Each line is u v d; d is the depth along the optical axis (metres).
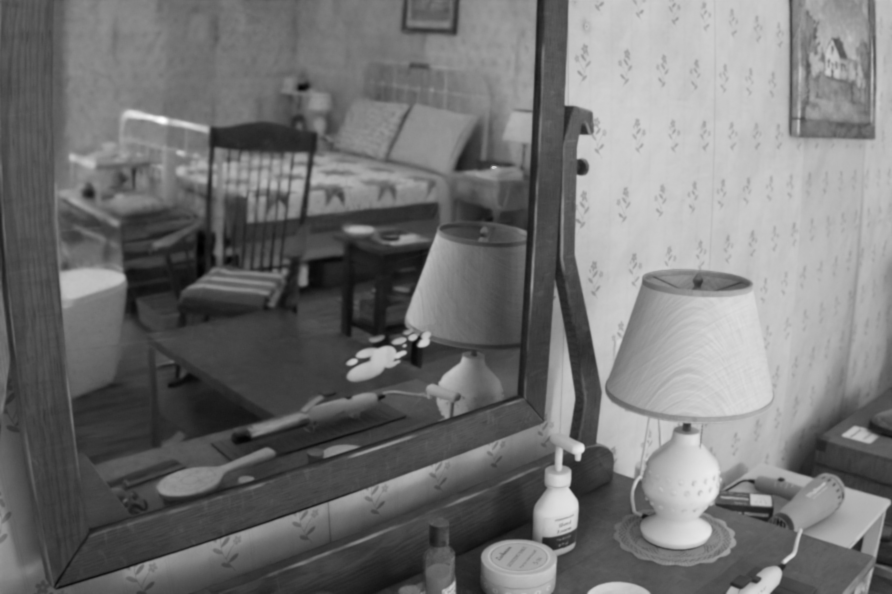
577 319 1.207
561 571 1.072
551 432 1.359
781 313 1.912
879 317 2.487
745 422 1.868
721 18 1.541
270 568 0.921
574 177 1.154
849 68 2.001
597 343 1.406
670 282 1.149
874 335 2.476
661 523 1.131
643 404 1.032
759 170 1.727
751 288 1.035
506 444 1.287
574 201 1.161
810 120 1.827
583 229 1.332
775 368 1.938
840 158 2.057
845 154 2.081
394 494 1.144
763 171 1.741
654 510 1.144
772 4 1.687
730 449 1.837
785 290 1.909
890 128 2.341
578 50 1.260
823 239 2.038
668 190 1.485
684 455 1.097
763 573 0.957
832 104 1.939
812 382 2.134
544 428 1.345
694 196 1.551
